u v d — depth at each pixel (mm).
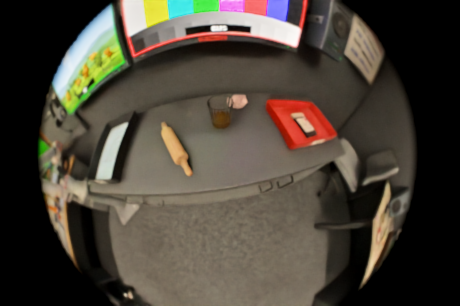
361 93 396
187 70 346
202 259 644
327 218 765
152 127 372
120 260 398
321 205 854
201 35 190
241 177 286
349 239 509
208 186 273
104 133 322
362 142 609
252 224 822
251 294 408
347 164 595
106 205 683
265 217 850
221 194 506
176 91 420
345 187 885
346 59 207
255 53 317
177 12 96
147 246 627
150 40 148
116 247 486
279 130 361
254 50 304
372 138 446
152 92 381
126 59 160
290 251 652
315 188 959
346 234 574
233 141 341
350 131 781
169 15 96
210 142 338
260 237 758
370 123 442
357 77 277
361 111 537
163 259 587
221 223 828
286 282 444
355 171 560
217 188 271
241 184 277
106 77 162
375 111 325
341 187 928
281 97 487
